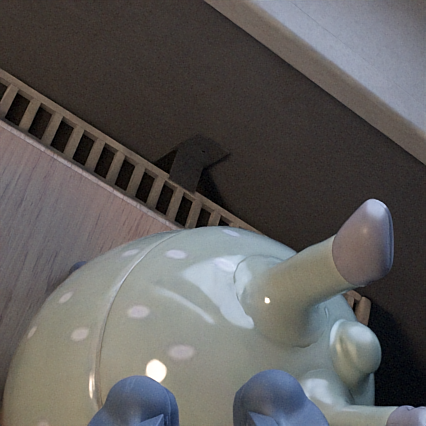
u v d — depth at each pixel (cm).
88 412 36.7
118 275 39.5
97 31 70.4
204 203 81.0
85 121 81.6
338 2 64.8
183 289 37.2
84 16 69.3
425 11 71.0
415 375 109.9
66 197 58.0
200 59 69.9
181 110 76.3
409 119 65.5
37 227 56.1
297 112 72.3
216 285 37.3
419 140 66.6
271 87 70.5
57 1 68.6
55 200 57.5
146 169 78.6
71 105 80.0
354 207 81.9
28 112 73.0
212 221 80.9
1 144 56.4
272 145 77.1
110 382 36.2
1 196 55.3
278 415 23.2
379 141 72.7
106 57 72.8
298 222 86.7
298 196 82.8
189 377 35.3
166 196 79.5
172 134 79.7
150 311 36.8
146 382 23.8
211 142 78.4
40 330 41.1
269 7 60.1
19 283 54.2
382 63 65.7
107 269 40.6
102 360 36.7
